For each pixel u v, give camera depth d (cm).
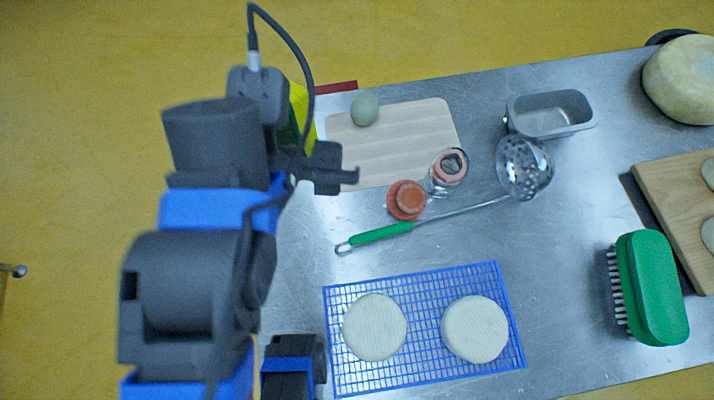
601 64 82.6
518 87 80.2
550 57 195.4
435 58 195.4
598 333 61.2
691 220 65.5
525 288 64.1
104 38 202.0
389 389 58.1
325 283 64.6
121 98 186.7
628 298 59.1
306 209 69.8
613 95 79.4
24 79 191.8
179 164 23.1
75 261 155.2
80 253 156.5
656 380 137.1
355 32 202.5
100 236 159.3
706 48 75.3
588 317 62.2
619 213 69.2
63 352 141.8
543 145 61.9
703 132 75.8
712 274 61.8
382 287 63.9
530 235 67.7
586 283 64.3
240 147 23.0
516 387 58.3
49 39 202.1
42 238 159.1
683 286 64.0
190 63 195.0
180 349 18.5
